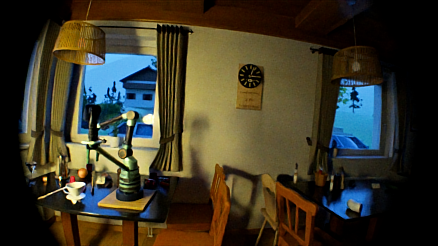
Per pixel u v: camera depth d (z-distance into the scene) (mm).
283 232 1285
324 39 2095
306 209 990
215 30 1963
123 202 1038
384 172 2261
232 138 1991
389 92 2377
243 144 2006
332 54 2008
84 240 1548
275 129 2050
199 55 1943
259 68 2003
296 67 2079
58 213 1753
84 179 1370
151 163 1792
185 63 1926
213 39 1961
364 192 1462
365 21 1848
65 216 1181
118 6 1803
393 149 2281
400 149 2184
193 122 1939
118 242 1638
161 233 1235
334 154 2140
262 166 2033
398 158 2179
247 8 1968
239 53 1996
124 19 1812
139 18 1824
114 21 1828
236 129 1996
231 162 1990
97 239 1616
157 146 2028
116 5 1800
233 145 1992
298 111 2083
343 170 2166
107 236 1700
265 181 1651
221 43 1971
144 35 1871
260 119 2028
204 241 1189
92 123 668
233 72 1989
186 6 1786
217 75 1968
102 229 1805
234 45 1989
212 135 1964
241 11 1967
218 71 1969
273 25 2013
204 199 1956
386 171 2266
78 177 1394
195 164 1943
